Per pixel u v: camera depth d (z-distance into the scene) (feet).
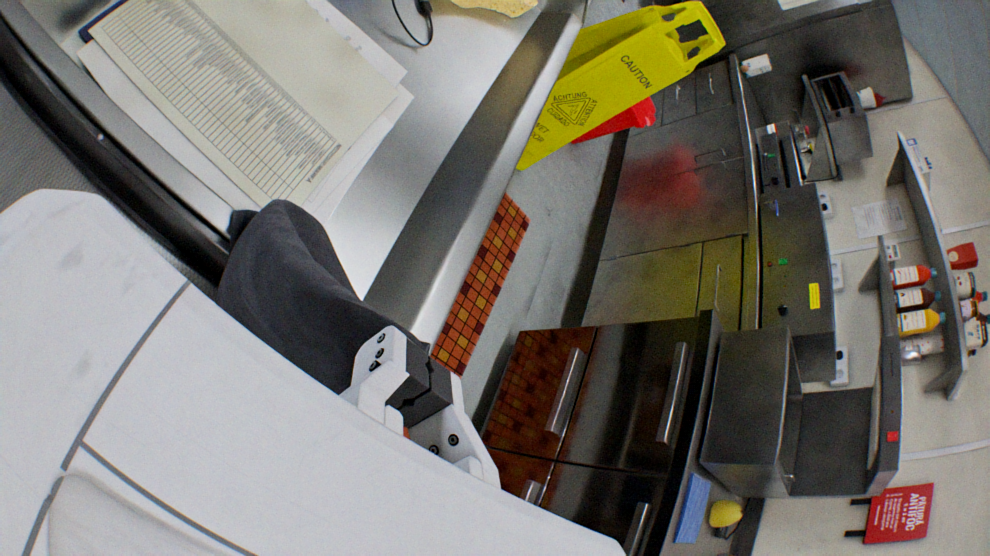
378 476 0.223
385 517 0.205
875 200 4.748
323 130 1.293
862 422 2.726
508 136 1.700
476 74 1.895
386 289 1.381
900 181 4.387
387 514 0.208
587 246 6.636
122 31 0.813
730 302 3.997
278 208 0.757
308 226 0.925
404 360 0.385
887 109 5.052
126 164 0.673
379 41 1.546
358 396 0.294
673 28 3.534
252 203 1.118
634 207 5.997
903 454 2.777
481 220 1.530
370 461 0.226
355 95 1.386
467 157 1.666
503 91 1.896
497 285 5.198
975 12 1.538
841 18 4.451
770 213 4.078
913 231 3.950
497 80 1.966
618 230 5.960
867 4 3.879
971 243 2.587
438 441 0.399
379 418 0.297
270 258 0.620
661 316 4.577
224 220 0.817
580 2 2.227
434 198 1.571
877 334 3.894
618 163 7.812
